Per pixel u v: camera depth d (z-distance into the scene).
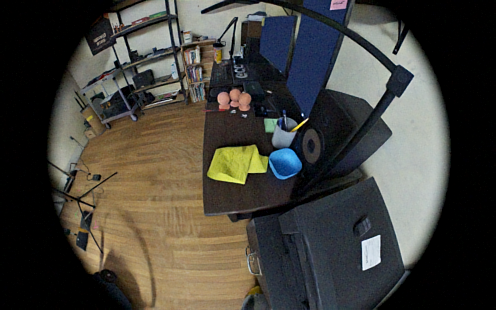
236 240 0.881
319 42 0.305
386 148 0.340
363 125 0.147
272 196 0.388
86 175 0.953
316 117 0.335
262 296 0.452
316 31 0.296
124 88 1.321
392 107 0.283
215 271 0.708
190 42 1.169
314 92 0.412
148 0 0.608
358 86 0.427
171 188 1.088
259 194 0.391
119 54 1.008
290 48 0.522
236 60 0.989
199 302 0.515
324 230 0.226
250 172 0.420
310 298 0.156
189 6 0.886
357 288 0.124
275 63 0.731
